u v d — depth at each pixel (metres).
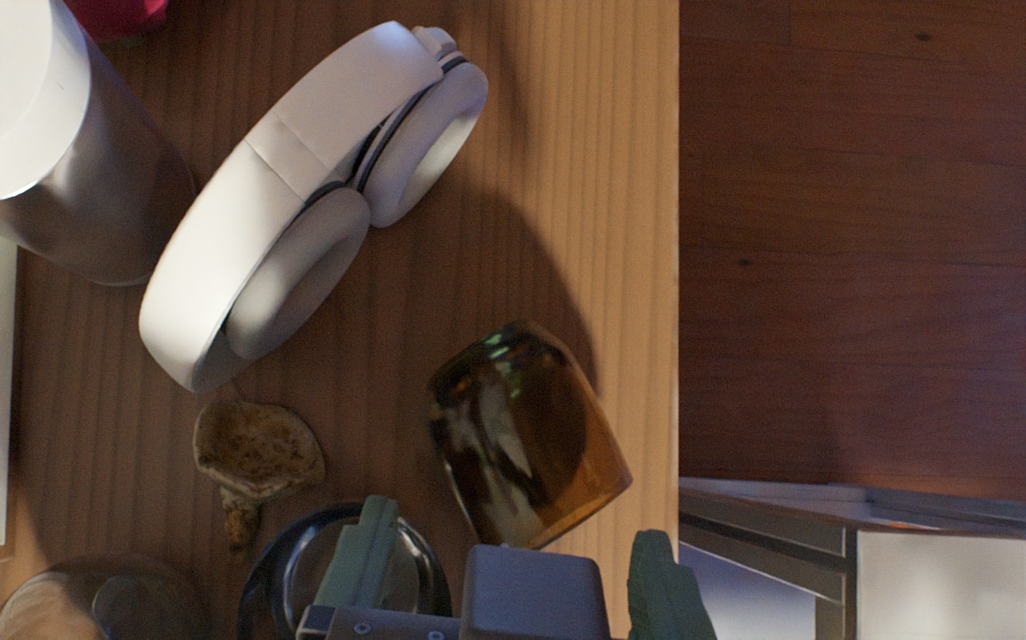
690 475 1.376
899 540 0.469
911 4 1.532
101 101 0.277
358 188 0.379
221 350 0.387
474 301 0.445
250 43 0.443
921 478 1.433
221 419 0.396
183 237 0.291
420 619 0.208
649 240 0.463
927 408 1.449
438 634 0.202
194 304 0.298
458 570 0.429
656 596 0.251
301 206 0.288
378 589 0.238
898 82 1.510
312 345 0.431
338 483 0.425
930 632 0.466
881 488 1.234
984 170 1.516
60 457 0.408
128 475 0.411
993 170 1.518
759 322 1.422
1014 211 1.515
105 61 0.292
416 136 0.351
